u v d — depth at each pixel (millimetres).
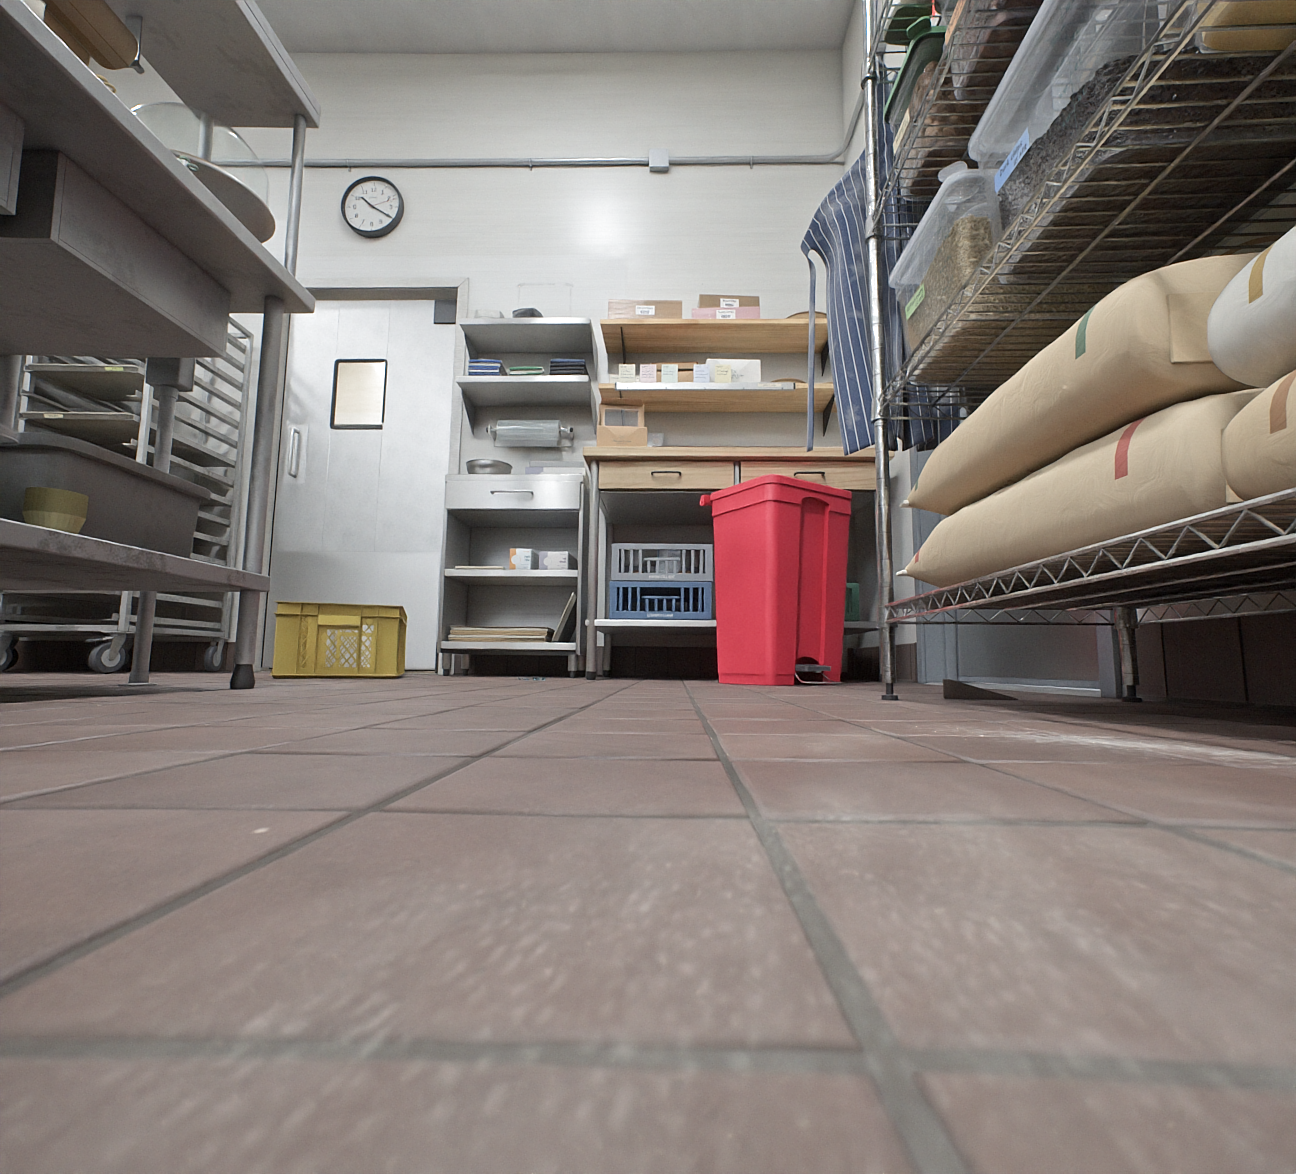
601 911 157
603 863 195
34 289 1175
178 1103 89
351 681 1930
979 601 806
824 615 2117
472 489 2921
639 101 3558
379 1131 83
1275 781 350
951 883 181
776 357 3364
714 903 163
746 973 126
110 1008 113
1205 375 566
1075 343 652
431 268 3469
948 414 1297
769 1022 108
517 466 3327
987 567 869
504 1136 82
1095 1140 84
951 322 894
